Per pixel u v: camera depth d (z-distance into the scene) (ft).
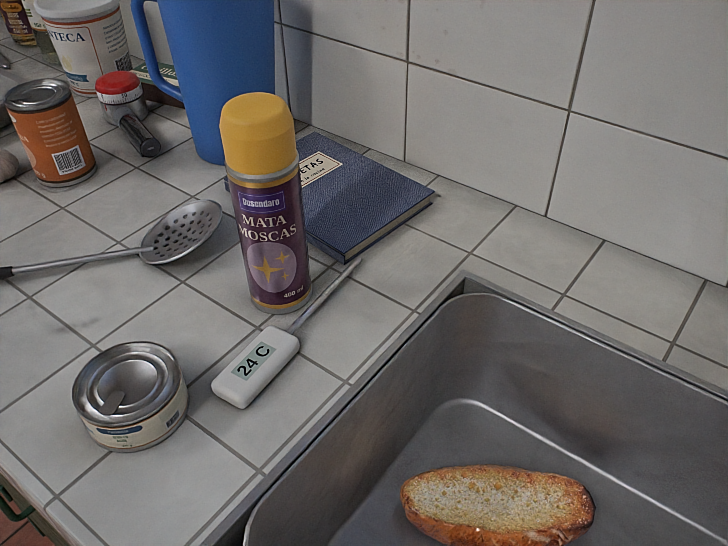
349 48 2.577
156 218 2.450
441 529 2.012
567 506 2.048
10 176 2.628
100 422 1.601
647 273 2.185
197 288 2.156
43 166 2.541
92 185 2.622
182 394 1.736
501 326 2.182
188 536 1.516
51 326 2.032
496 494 2.082
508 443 2.367
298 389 1.835
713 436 1.875
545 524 2.002
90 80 3.133
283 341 1.895
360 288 2.146
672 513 2.154
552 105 2.167
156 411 1.634
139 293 2.141
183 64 2.430
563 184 2.307
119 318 2.055
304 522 1.855
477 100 2.335
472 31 2.192
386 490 2.233
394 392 2.024
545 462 2.307
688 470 2.014
